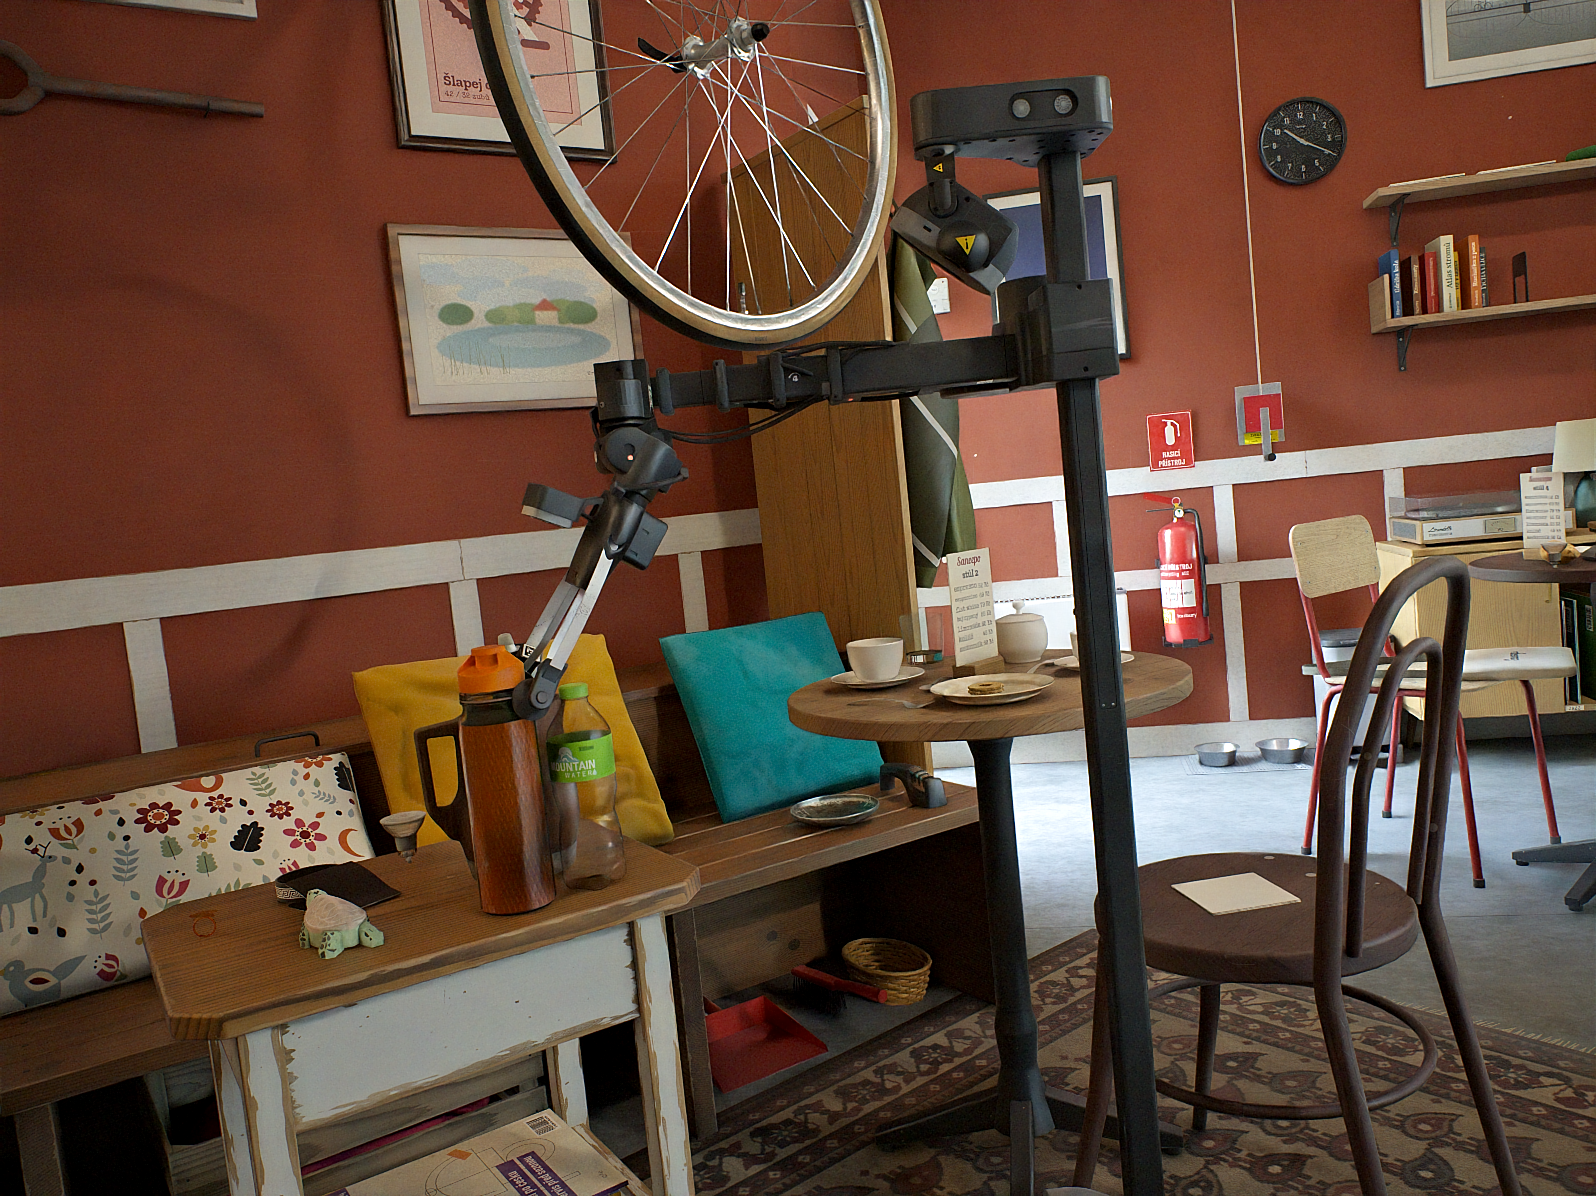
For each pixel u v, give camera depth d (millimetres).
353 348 2530
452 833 1263
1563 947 2441
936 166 1144
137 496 2317
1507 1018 2173
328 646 2510
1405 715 4176
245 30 2411
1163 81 4134
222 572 2394
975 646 1874
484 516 2686
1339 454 4136
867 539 2673
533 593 2750
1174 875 1720
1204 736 4314
